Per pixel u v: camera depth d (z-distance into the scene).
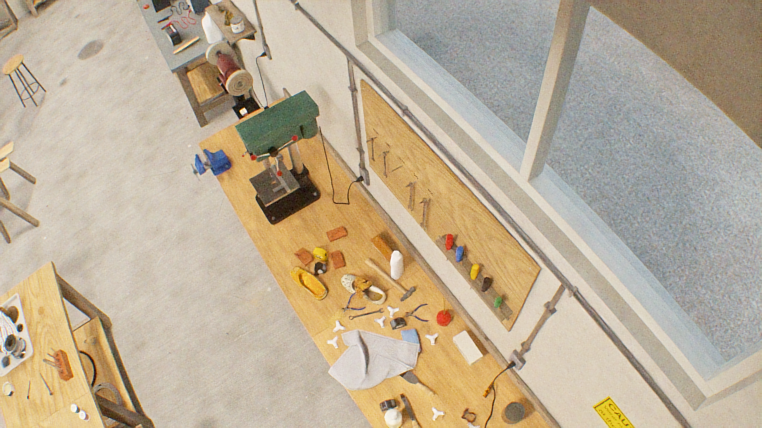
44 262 3.855
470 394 2.414
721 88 0.732
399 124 2.014
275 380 3.356
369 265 2.773
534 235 1.595
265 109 2.548
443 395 2.417
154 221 4.045
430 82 1.824
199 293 3.701
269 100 4.141
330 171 3.125
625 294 1.408
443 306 2.660
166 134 4.551
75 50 5.460
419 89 1.876
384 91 1.971
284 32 2.768
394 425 2.243
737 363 1.072
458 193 1.880
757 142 0.769
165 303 3.658
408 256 2.816
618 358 1.493
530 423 2.322
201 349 3.470
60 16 6.003
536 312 1.866
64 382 2.421
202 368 3.395
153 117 4.683
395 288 2.720
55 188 4.284
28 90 5.143
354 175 3.005
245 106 3.814
